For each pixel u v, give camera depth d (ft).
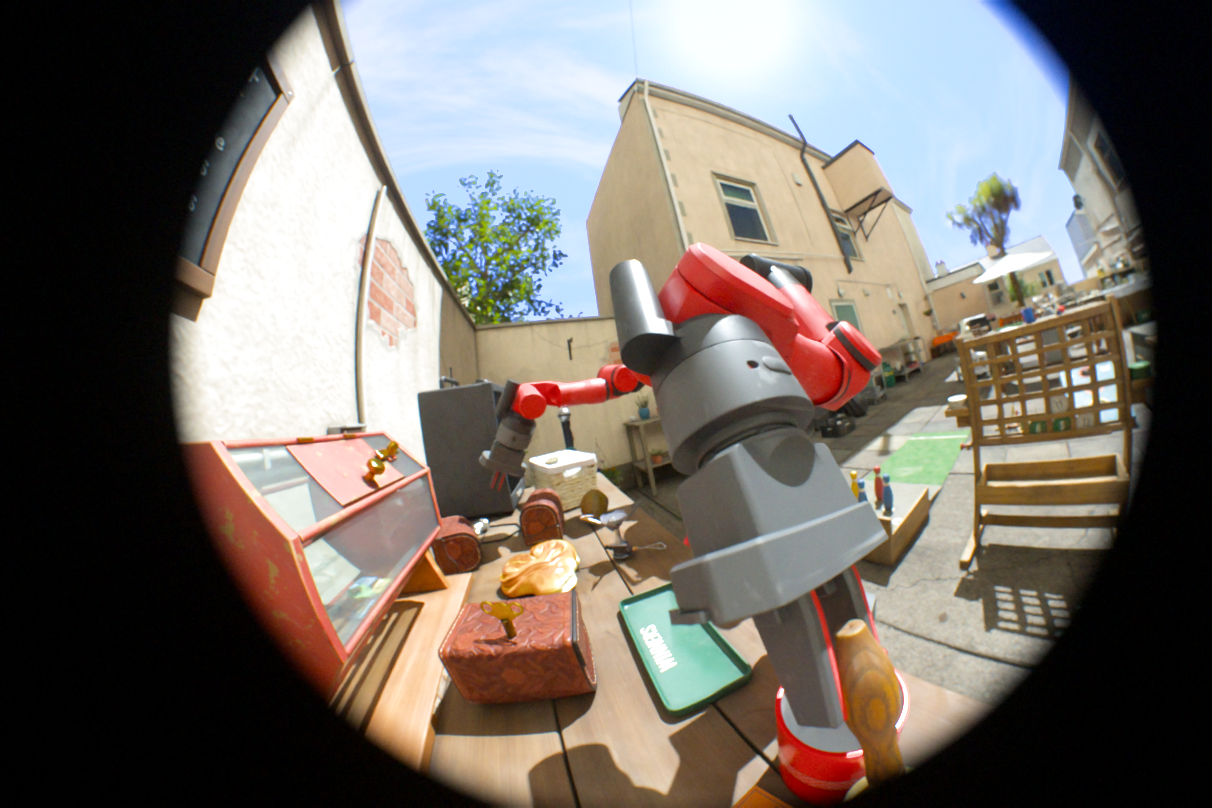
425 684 0.443
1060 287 9.190
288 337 1.106
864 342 1.047
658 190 14.274
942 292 27.492
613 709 0.504
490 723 0.389
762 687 0.520
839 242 20.053
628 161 17.473
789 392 0.434
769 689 0.506
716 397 0.440
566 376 9.898
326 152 1.264
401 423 2.845
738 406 0.415
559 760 0.305
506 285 16.555
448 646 0.483
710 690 0.543
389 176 2.467
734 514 0.322
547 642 0.563
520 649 0.529
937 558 2.611
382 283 2.654
